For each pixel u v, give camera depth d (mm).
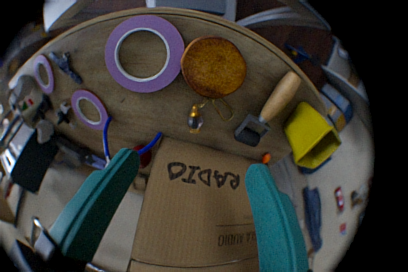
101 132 264
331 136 68
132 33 85
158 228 138
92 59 109
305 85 77
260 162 256
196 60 101
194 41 83
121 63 122
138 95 169
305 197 590
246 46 80
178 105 177
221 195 186
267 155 221
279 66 81
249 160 251
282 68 81
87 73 129
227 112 170
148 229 134
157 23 72
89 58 106
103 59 113
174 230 140
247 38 71
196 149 237
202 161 222
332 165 395
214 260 114
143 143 277
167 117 201
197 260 113
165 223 144
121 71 128
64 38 56
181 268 103
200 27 75
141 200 496
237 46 84
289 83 78
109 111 202
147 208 153
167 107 183
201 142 242
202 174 205
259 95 129
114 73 130
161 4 252
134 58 116
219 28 71
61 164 480
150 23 71
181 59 104
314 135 76
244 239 138
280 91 95
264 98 130
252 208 51
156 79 138
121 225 403
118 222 408
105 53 101
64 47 71
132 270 88
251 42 73
